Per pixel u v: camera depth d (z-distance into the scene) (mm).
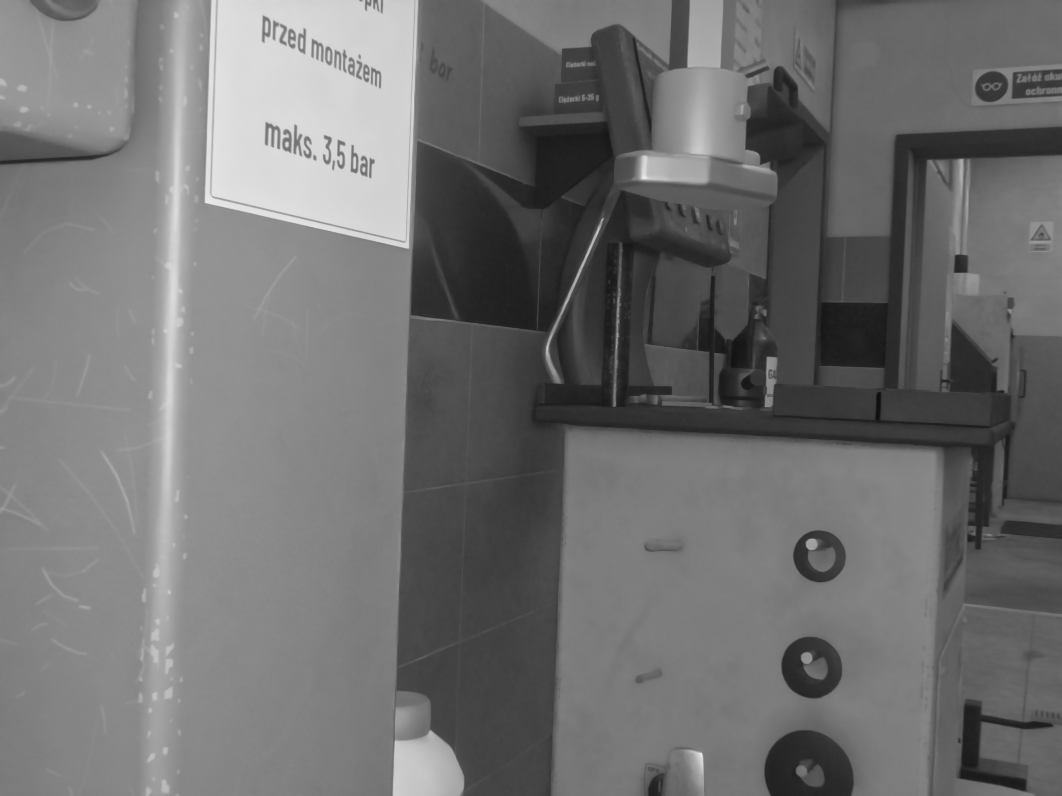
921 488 1466
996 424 1545
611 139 1586
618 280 1666
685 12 731
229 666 339
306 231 363
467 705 2237
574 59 2314
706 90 715
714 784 1579
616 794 1638
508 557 2376
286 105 350
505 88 2264
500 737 2380
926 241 5575
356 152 386
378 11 394
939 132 5165
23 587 334
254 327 342
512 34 2281
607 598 1642
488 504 2280
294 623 367
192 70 314
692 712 1591
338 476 386
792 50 4564
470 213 2155
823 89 5166
